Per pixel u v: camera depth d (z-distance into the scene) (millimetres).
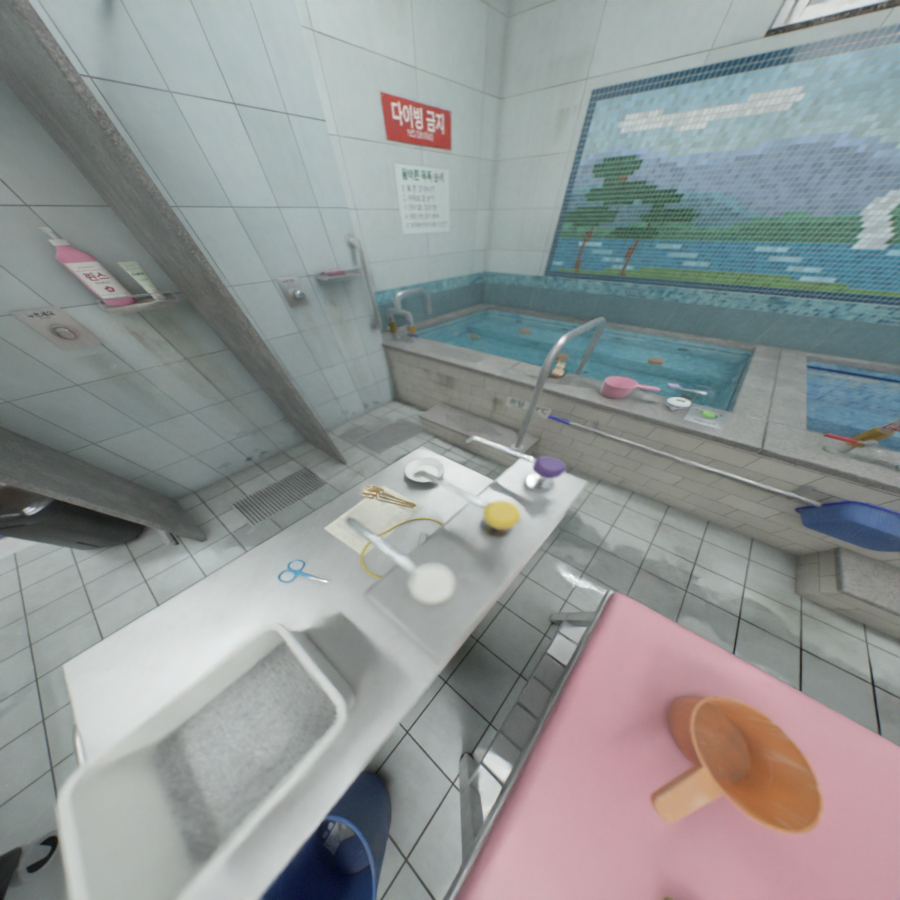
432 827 745
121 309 969
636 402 1316
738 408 1264
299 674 375
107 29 722
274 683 369
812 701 481
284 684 367
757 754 424
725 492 1293
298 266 1345
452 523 360
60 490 904
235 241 1136
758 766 415
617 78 1437
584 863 363
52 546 1411
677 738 433
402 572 311
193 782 304
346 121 1296
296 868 645
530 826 386
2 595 1228
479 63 1531
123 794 279
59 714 927
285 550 523
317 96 1051
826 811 392
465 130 1696
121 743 283
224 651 402
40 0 652
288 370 1629
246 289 1257
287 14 897
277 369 1144
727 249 1642
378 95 1319
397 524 558
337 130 1293
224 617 436
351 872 694
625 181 1678
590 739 449
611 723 462
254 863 269
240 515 1544
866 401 1737
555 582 1239
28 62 557
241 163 1020
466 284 2518
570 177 1802
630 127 1523
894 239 1321
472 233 2215
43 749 866
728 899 343
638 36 1321
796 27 1115
